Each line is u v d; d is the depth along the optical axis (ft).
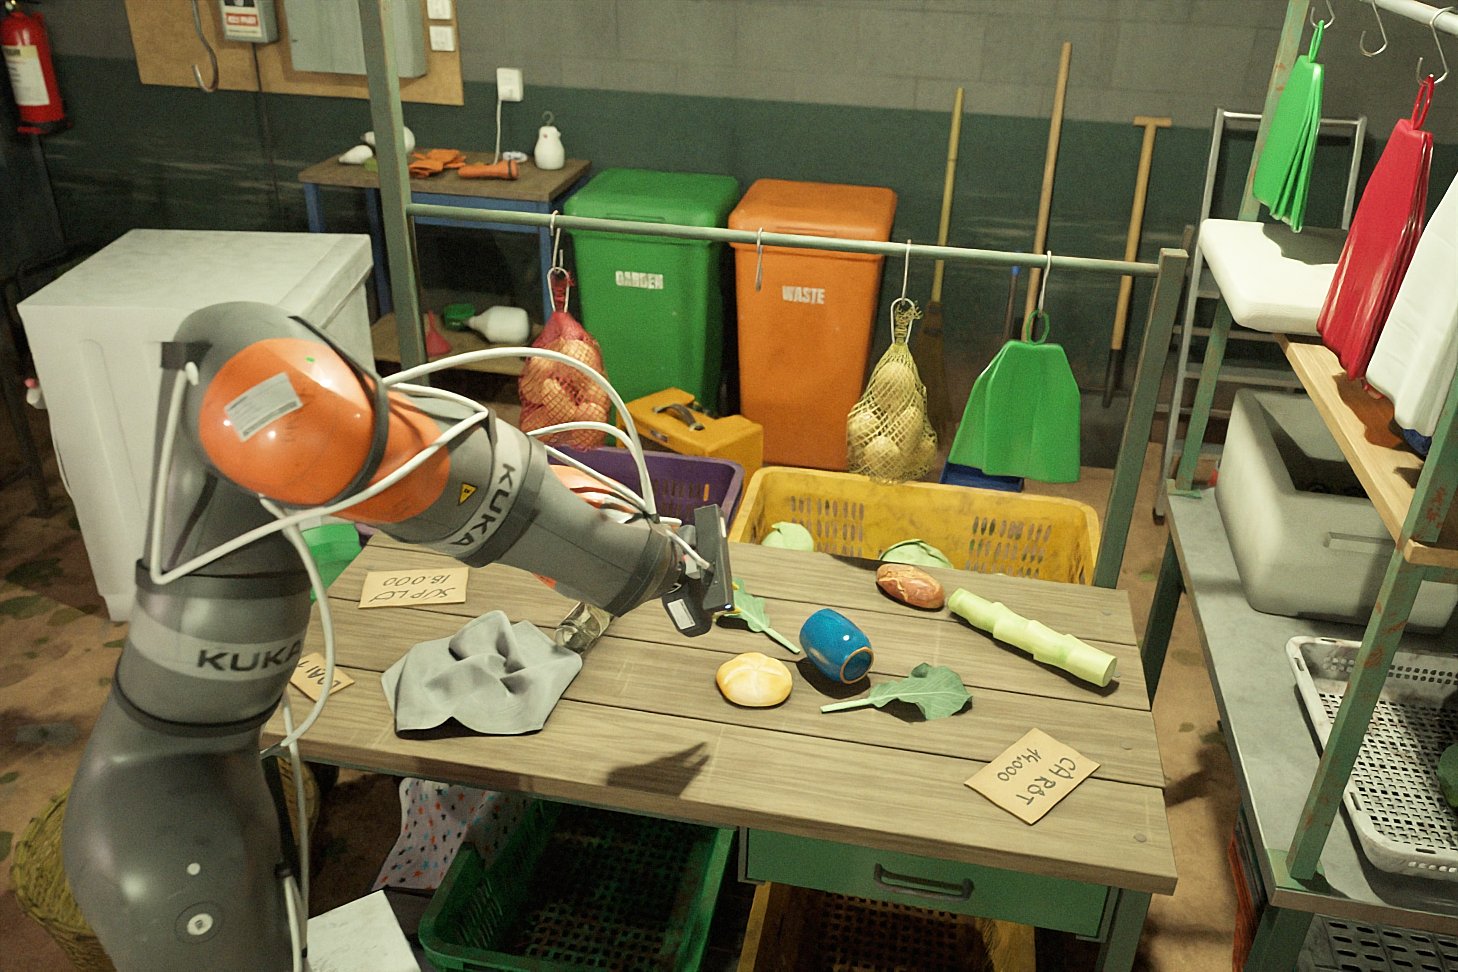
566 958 6.249
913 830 4.623
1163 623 7.514
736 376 14.001
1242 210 6.348
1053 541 8.072
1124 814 4.731
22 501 11.889
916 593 5.937
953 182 12.574
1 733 8.840
